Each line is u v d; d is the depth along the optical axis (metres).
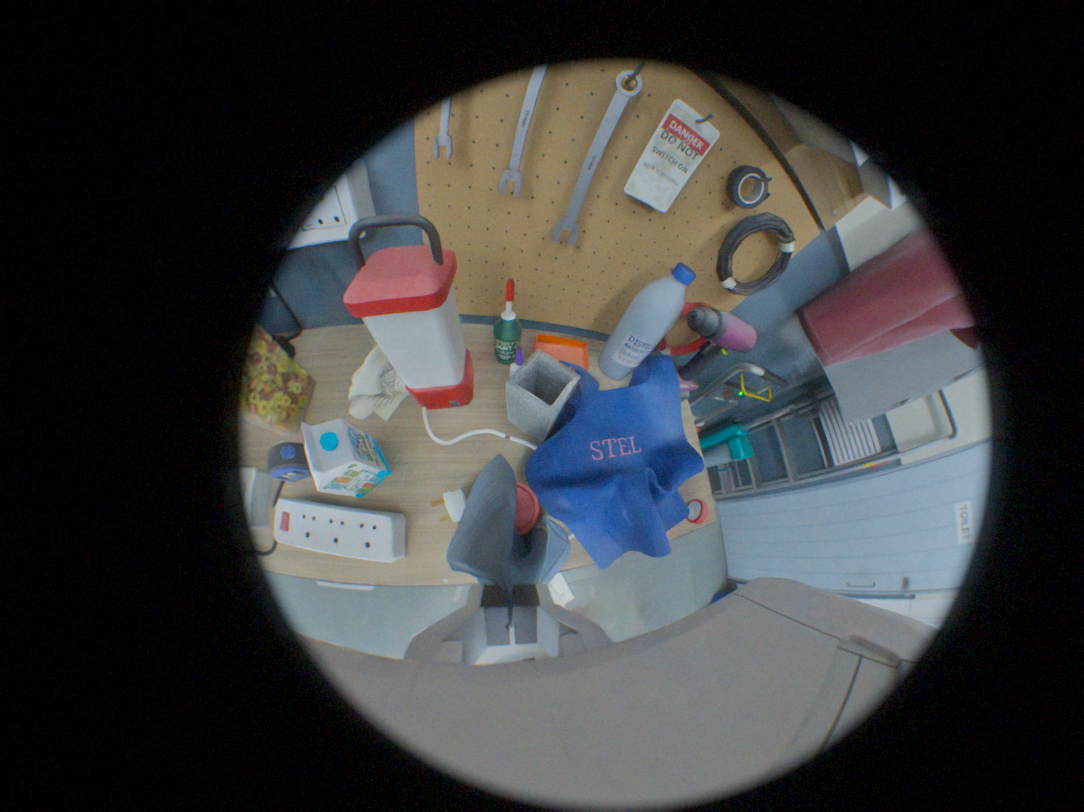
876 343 0.264
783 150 0.076
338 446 0.111
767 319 0.400
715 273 0.275
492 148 0.081
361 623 0.382
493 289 0.251
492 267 0.217
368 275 0.072
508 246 0.195
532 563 0.098
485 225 0.159
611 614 0.968
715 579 1.355
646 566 1.165
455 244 0.166
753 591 0.053
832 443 0.776
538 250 0.213
